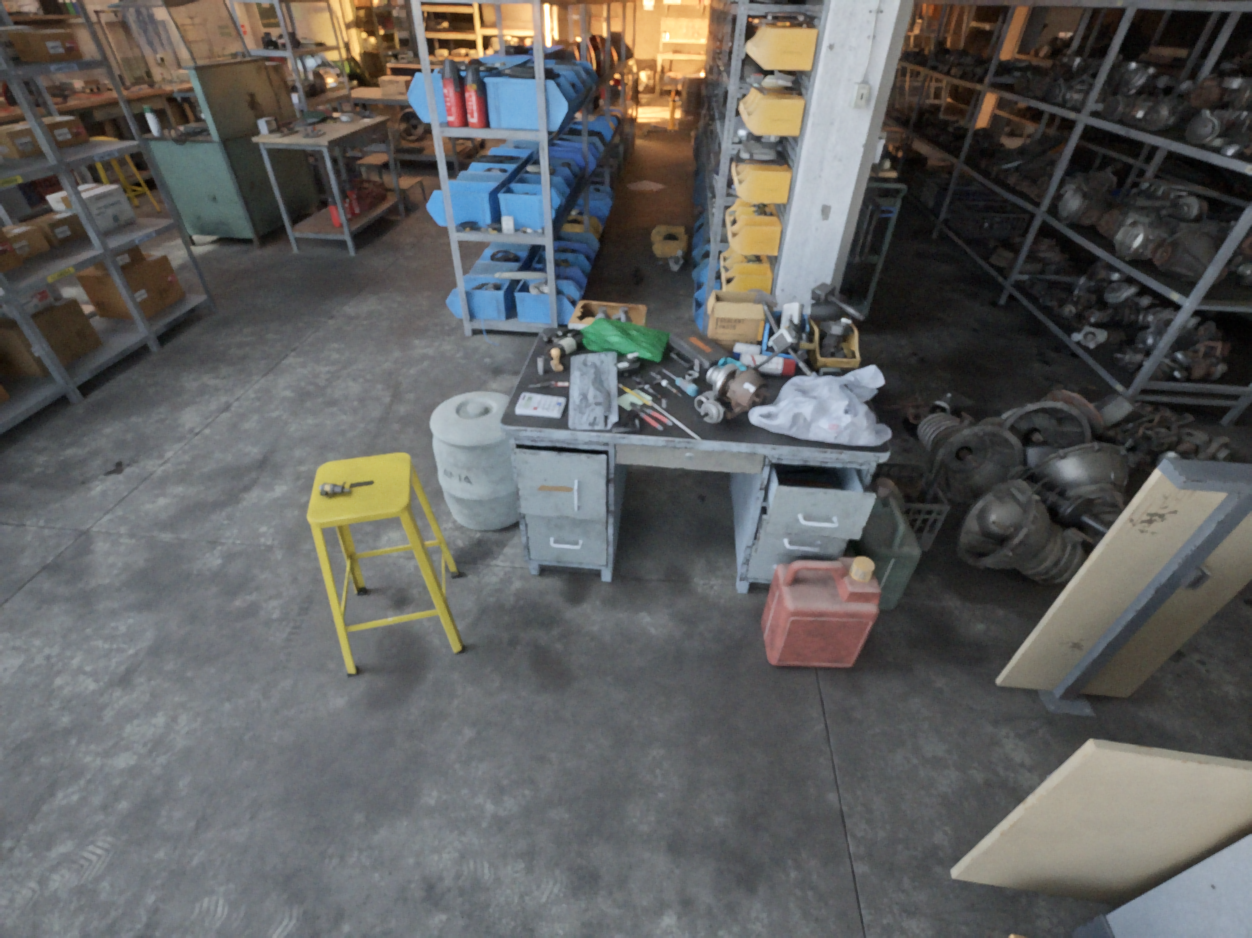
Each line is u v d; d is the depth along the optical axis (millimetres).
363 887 1490
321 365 3551
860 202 2360
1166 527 1489
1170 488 1415
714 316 2138
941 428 2791
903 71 13303
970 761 1777
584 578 2300
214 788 1666
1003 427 2777
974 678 1997
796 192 2365
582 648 2052
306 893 1478
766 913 1468
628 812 1643
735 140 2685
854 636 1882
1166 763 1001
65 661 1966
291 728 1806
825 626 1853
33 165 2933
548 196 3301
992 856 1312
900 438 3096
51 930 1408
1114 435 2801
